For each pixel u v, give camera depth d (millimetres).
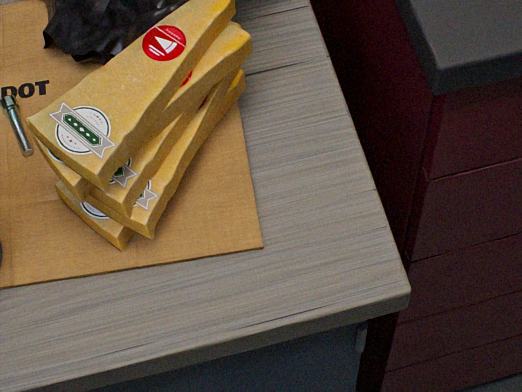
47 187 783
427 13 753
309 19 853
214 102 769
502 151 907
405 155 970
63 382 722
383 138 1043
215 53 727
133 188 711
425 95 853
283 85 824
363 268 750
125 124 677
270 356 840
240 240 758
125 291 747
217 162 788
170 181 734
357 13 1022
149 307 741
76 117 680
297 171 788
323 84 823
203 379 847
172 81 698
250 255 757
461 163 906
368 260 753
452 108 821
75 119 680
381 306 750
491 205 998
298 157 793
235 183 780
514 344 1412
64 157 675
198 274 752
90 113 681
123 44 775
